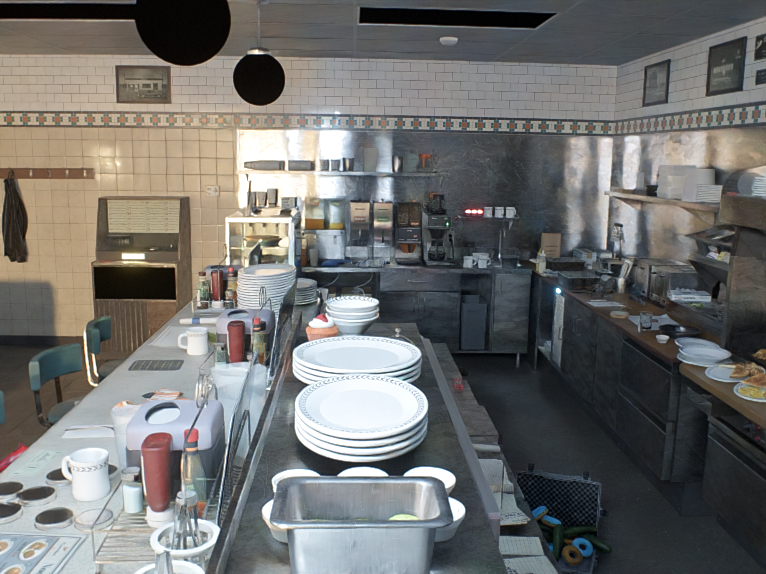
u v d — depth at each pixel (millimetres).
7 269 6732
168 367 2533
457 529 857
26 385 5686
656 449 3764
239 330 2297
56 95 6467
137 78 6467
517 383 5981
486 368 6397
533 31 4983
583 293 5248
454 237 6865
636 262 5239
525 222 6869
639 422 3997
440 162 6732
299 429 1076
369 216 6385
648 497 3965
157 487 1341
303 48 5991
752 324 3535
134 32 5245
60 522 1426
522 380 6064
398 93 6601
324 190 6731
